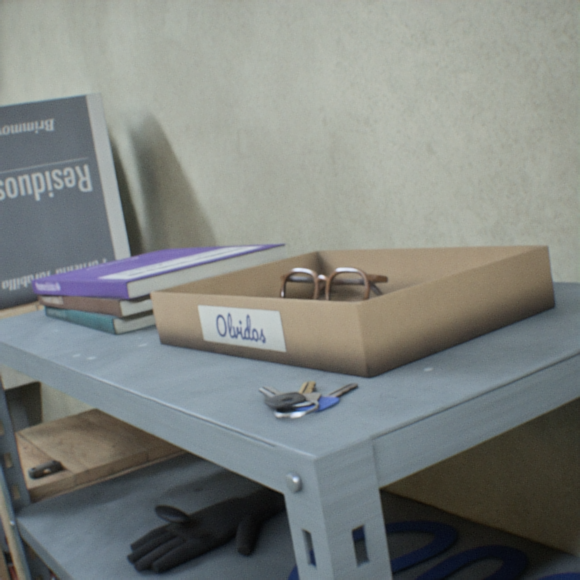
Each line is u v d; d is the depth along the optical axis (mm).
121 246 1422
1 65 2151
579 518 800
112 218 1412
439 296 579
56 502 1219
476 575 809
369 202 978
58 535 1092
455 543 886
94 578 947
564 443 799
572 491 802
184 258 1022
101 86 1589
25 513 1192
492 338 593
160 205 1472
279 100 1088
